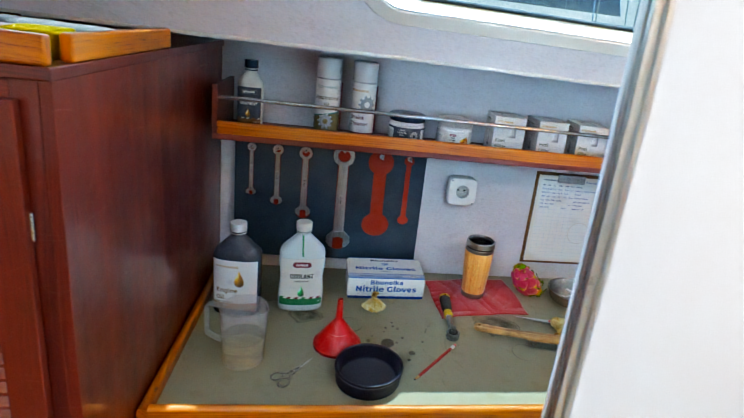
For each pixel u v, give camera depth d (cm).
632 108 44.4
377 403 99.8
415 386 106.1
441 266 157.4
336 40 98.6
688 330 56.1
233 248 116.6
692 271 53.6
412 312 133.9
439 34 99.2
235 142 134.5
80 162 62.2
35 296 60.6
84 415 68.4
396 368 108.2
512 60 104.9
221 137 117.6
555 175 153.3
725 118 48.5
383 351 111.2
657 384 57.8
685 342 56.5
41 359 62.9
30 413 64.8
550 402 55.1
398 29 97.7
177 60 94.9
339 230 145.4
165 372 96.8
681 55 45.8
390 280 137.1
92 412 70.8
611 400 57.4
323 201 143.3
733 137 49.3
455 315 135.0
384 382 105.0
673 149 48.6
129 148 76.5
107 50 66.0
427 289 146.8
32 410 64.7
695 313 55.5
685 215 51.2
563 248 161.4
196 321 116.5
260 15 93.5
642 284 53.0
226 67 129.8
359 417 94.8
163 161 92.0
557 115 148.0
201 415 89.4
